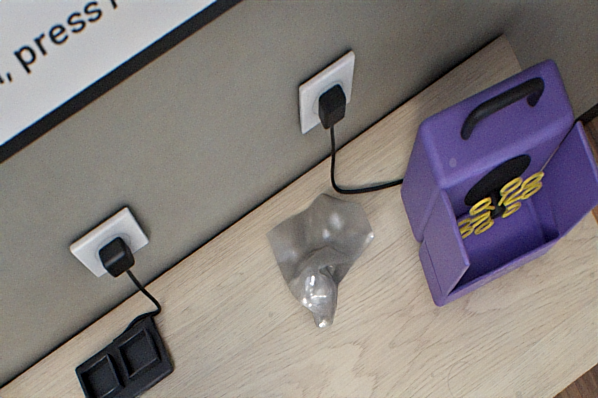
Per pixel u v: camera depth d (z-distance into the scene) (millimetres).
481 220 805
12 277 663
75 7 417
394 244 885
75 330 863
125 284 842
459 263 710
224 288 876
